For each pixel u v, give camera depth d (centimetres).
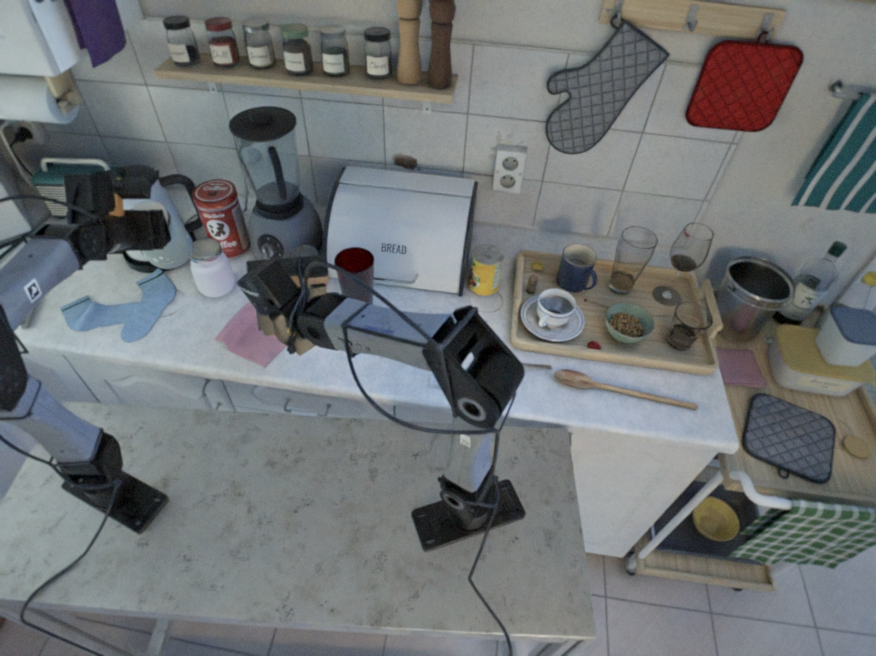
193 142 141.8
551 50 111.0
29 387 66.1
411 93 111.2
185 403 129.2
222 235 128.5
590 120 117.2
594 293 128.5
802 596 167.6
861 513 100.2
